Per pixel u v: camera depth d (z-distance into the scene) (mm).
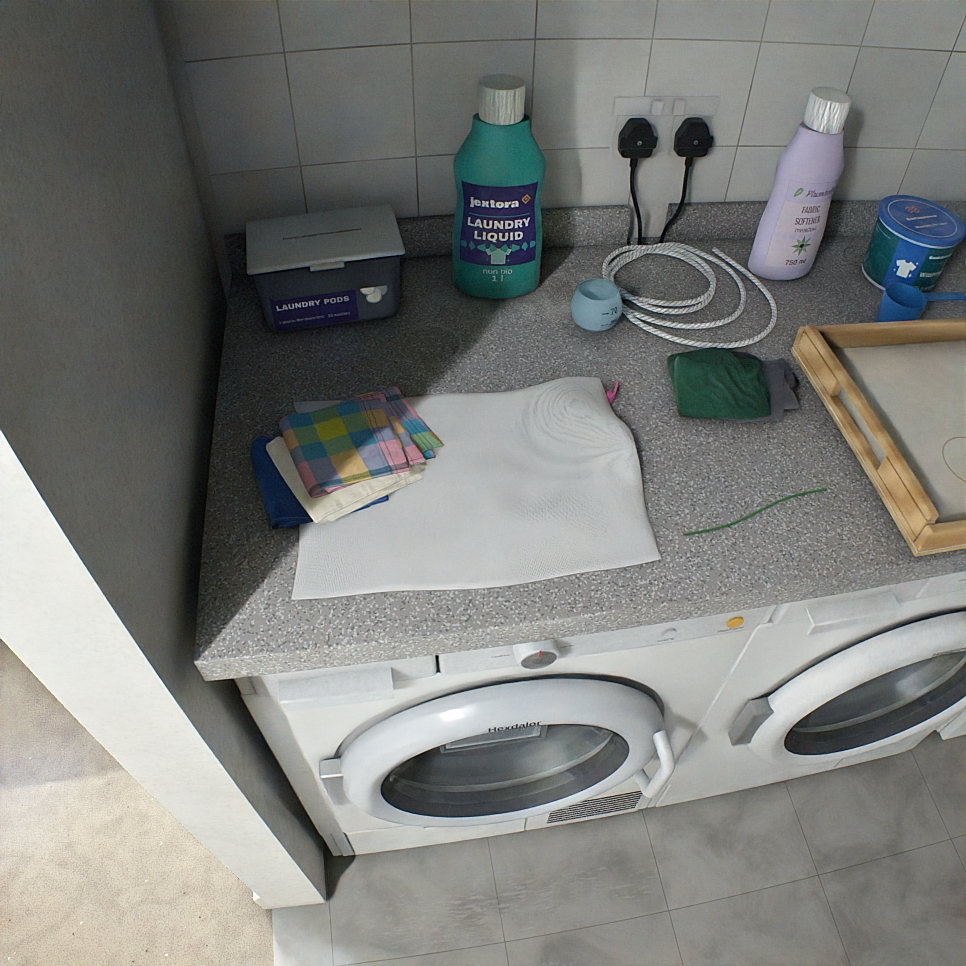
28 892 1309
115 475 582
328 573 736
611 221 1091
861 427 840
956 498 773
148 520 653
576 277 1063
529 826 1395
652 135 982
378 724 916
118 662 600
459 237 967
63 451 487
